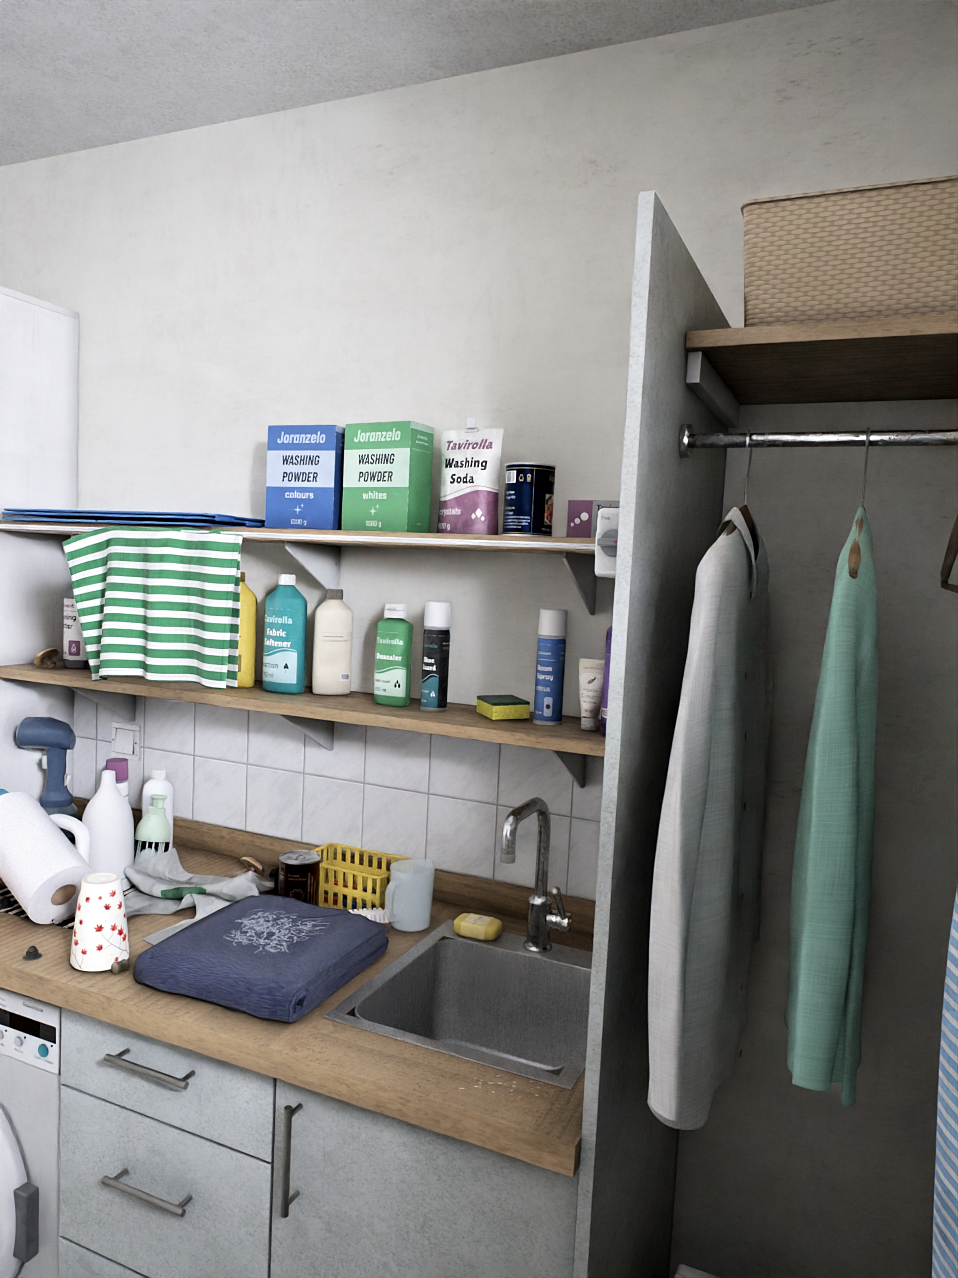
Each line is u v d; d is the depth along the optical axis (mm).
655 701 1167
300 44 1616
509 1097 1132
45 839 1598
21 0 1527
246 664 1818
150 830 1818
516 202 1660
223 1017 1295
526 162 1648
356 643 1852
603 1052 1056
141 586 1459
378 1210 1208
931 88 1377
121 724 2114
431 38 1579
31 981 1402
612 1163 1145
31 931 1555
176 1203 1358
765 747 1408
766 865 1540
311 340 1858
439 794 1788
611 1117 1120
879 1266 1500
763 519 1512
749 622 1198
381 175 1771
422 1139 1174
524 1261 1123
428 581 1777
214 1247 1331
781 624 1509
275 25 1563
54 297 2146
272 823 1961
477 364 1709
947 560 1175
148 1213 1383
